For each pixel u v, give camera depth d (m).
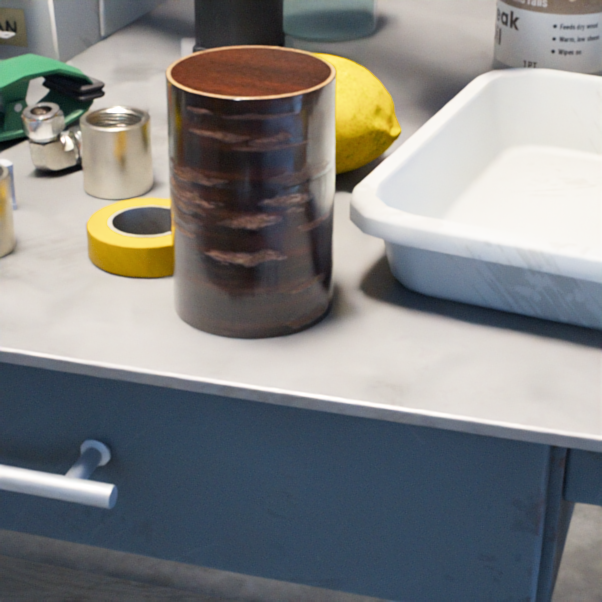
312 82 0.688
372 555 0.748
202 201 0.698
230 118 0.673
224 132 0.677
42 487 0.733
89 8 1.121
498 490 0.710
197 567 1.925
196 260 0.715
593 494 0.714
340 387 0.685
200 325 0.731
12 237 0.809
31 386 0.760
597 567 1.922
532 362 0.706
